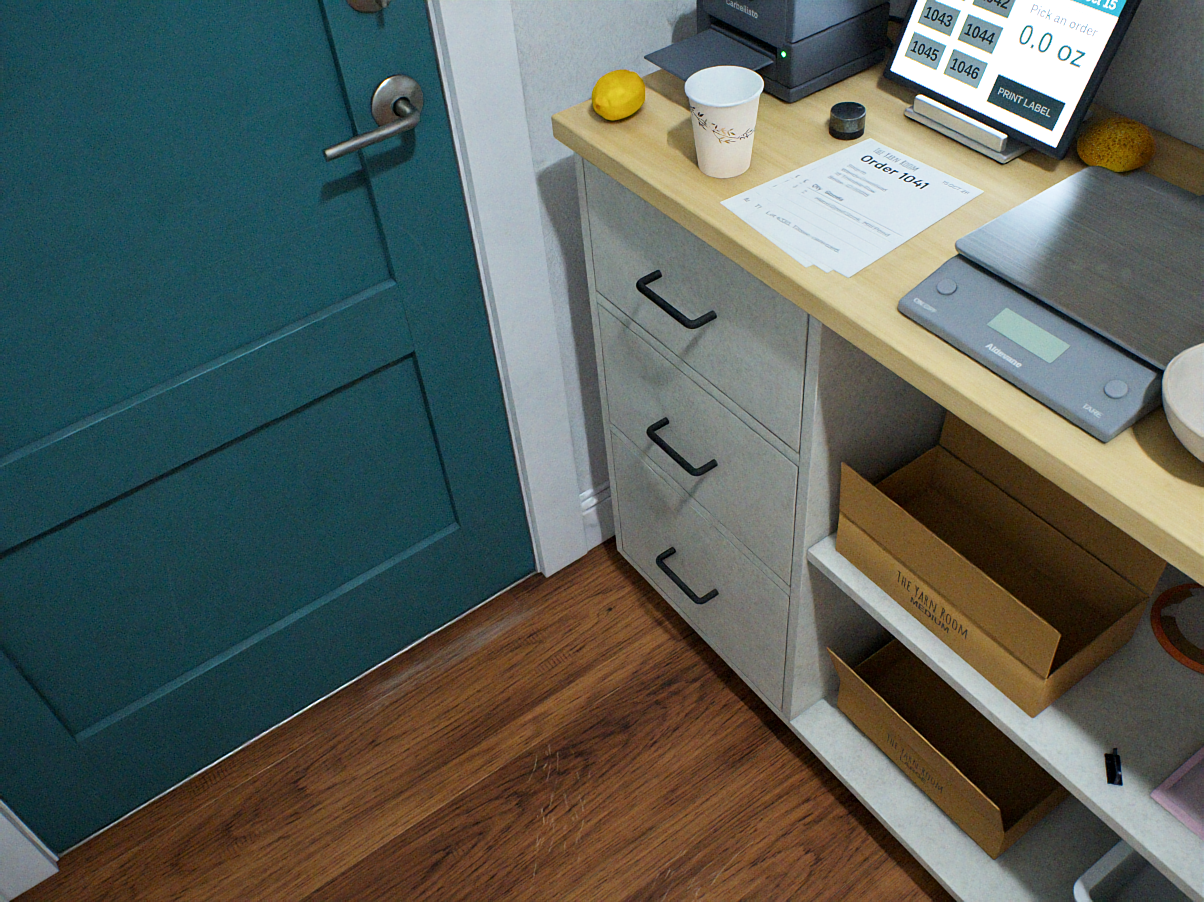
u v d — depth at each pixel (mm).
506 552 1885
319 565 1662
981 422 919
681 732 1728
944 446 1318
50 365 1237
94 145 1132
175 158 1189
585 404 1787
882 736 1537
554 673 1822
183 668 1617
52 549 1373
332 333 1418
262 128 1227
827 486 1269
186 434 1375
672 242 1241
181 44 1127
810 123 1238
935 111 1190
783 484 1289
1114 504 837
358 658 1813
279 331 1383
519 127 1384
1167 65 1134
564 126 1282
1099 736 1128
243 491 1498
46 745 1525
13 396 1232
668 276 1285
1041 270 958
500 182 1414
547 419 1724
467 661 1853
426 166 1360
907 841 1467
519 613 1913
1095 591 1213
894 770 1538
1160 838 1051
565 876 1584
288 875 1618
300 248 1340
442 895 1579
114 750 1606
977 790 1315
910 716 1590
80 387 1273
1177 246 966
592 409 1805
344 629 1753
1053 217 1010
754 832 1606
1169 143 1152
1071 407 879
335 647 1765
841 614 1494
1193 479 836
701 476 1463
